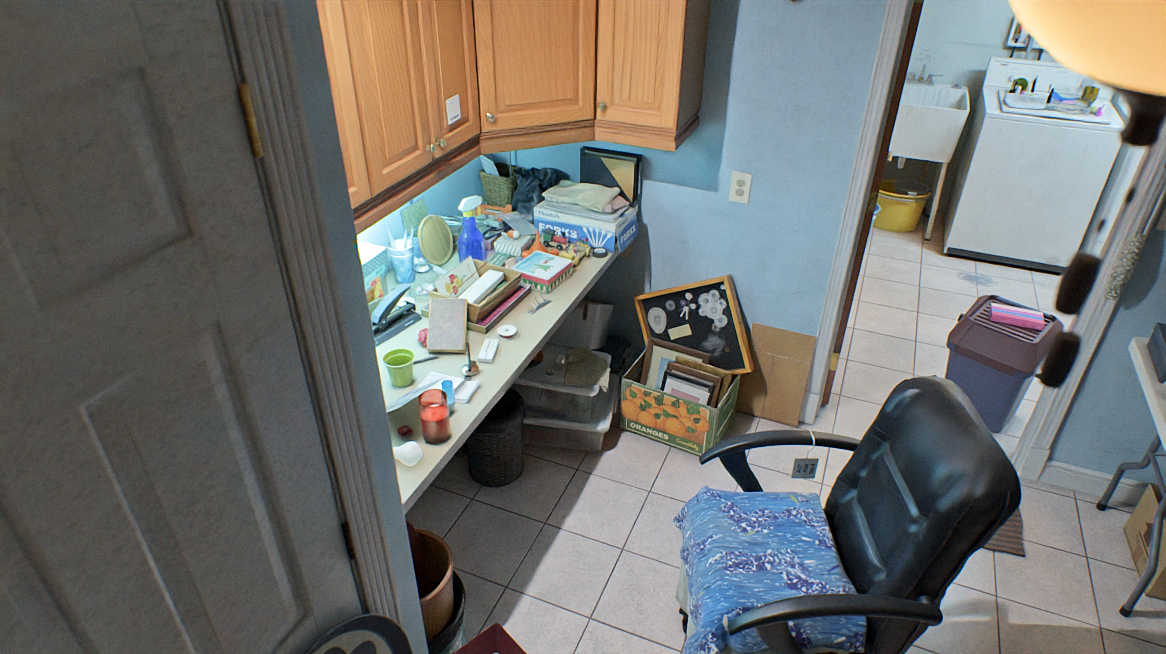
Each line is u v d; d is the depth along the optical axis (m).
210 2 0.879
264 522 1.183
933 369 3.625
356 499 1.377
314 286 1.141
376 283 2.399
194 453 1.010
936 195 4.665
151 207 0.868
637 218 3.095
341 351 1.237
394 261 2.602
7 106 0.710
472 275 2.536
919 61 4.834
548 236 2.897
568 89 2.526
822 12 2.465
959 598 2.512
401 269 2.617
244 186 0.987
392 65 1.971
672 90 2.459
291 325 1.131
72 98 0.765
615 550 2.674
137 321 0.881
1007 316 3.081
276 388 1.130
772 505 2.051
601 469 3.023
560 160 3.129
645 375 3.259
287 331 1.126
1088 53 0.488
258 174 1.008
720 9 2.584
